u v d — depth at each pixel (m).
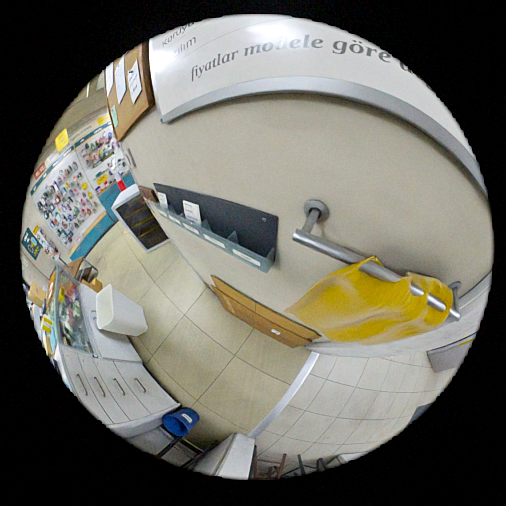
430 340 0.094
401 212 0.090
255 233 0.250
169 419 0.355
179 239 0.640
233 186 0.200
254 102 0.092
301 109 0.081
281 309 0.526
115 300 0.765
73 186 1.050
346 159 0.095
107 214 1.998
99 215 1.979
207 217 0.306
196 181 0.238
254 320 0.859
